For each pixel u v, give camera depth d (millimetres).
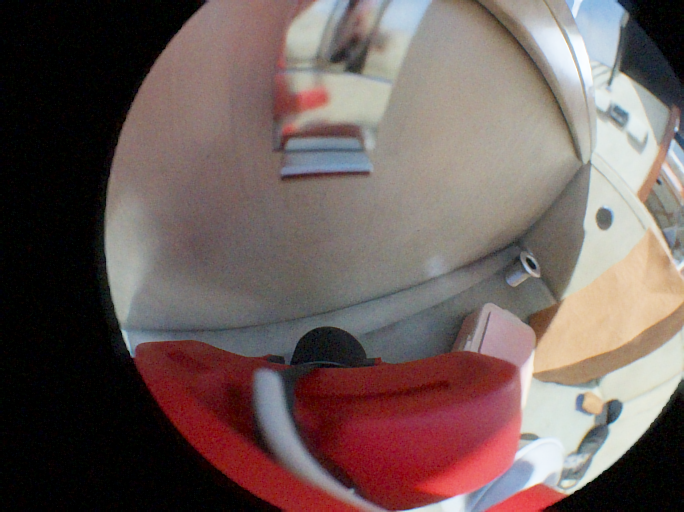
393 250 178
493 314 249
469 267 403
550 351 222
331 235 119
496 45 53
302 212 91
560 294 419
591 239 329
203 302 82
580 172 331
